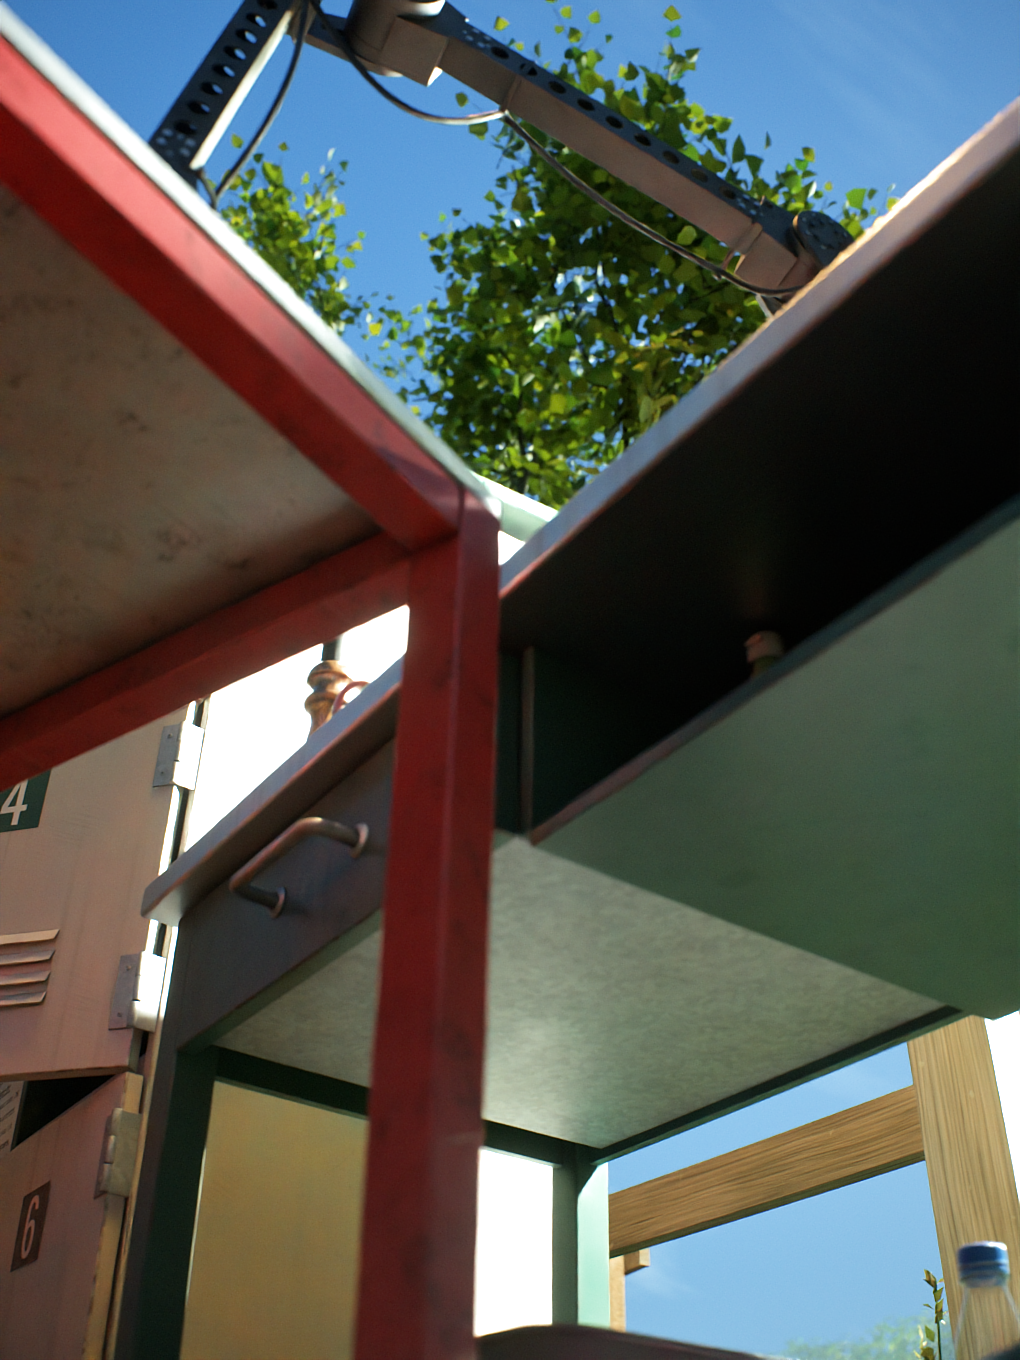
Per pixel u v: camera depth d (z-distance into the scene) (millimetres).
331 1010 1106
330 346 739
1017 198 659
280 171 4978
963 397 761
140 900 1378
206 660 894
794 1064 1182
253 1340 1217
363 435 742
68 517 842
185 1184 1115
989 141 653
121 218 629
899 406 768
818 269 1138
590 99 1141
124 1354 1035
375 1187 600
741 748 764
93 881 1408
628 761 944
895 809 812
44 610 913
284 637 874
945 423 777
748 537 855
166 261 648
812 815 819
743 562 874
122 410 772
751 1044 1148
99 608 911
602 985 1060
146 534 853
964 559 639
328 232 4875
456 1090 621
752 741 759
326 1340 1258
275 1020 1124
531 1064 1188
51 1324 1206
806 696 726
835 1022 1111
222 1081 1209
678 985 1058
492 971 1043
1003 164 644
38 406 770
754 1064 1182
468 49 1116
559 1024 1119
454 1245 584
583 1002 1085
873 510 834
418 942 657
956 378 751
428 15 1108
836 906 908
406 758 727
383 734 1030
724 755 770
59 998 1338
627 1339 818
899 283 702
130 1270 1081
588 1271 1307
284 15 1034
